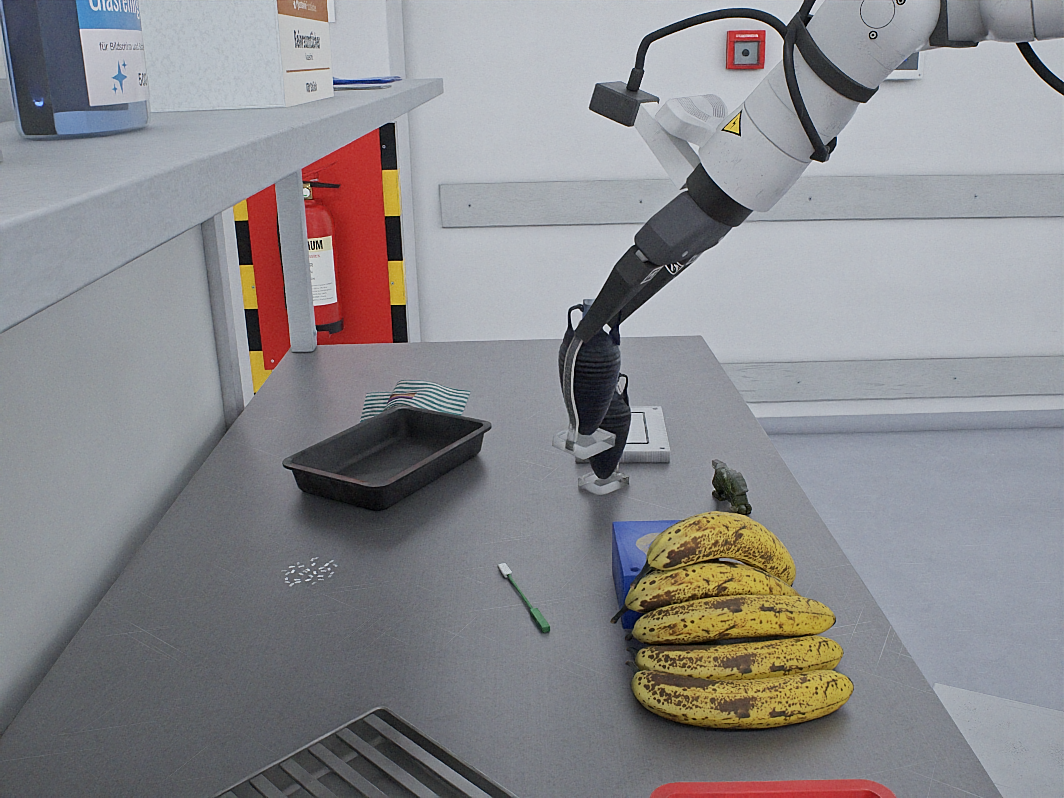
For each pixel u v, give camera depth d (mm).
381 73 2959
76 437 1009
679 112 764
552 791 709
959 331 3721
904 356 3749
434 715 794
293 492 1211
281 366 1709
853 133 3478
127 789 715
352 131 735
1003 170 3528
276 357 3220
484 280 3626
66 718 795
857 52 678
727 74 3407
